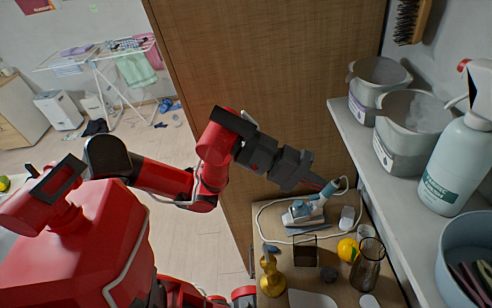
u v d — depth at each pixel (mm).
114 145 640
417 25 478
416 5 470
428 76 528
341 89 779
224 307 980
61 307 412
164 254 1906
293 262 888
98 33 2974
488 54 386
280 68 726
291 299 776
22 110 3198
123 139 3084
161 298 764
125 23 2916
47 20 2863
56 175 427
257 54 697
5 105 3001
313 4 620
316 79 754
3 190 1545
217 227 2003
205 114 818
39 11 2801
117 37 3013
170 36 655
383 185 478
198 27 644
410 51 577
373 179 491
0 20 2847
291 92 779
